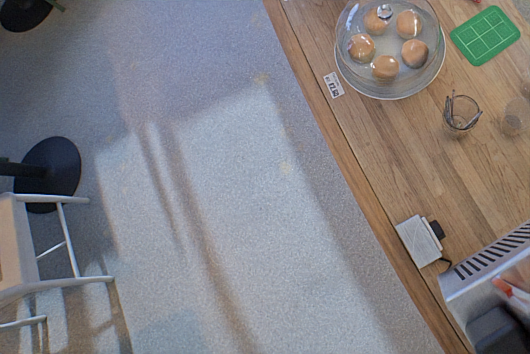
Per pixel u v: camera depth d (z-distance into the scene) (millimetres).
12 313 1537
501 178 1037
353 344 1597
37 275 1288
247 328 1592
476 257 853
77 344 1502
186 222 1764
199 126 1955
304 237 1779
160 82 2034
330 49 1158
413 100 1110
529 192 1024
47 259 1632
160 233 1731
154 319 1567
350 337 1609
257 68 2089
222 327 1583
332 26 1186
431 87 1126
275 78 2072
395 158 1049
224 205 1812
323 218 1818
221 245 1736
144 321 1559
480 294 612
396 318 1654
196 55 2104
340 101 1102
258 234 1770
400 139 1068
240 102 2015
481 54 1165
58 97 1964
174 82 2039
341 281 1710
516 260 635
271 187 1861
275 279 1694
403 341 1613
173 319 1576
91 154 1853
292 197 1848
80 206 1743
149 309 1583
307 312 1644
